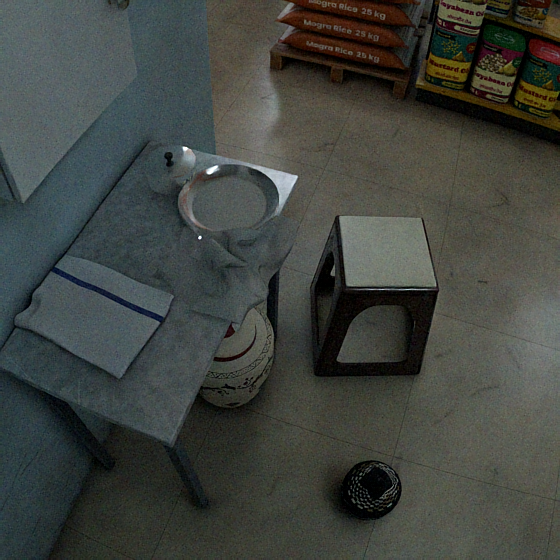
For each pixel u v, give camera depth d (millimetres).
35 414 1197
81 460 1507
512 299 2027
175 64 1386
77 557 1420
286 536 1495
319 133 2594
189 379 981
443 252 2161
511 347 1896
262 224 1176
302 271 2086
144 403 949
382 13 2471
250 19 3329
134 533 1480
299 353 1873
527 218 2298
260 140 2551
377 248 1567
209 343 1028
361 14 2513
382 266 1528
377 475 1342
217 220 1203
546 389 1790
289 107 2719
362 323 1952
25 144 709
